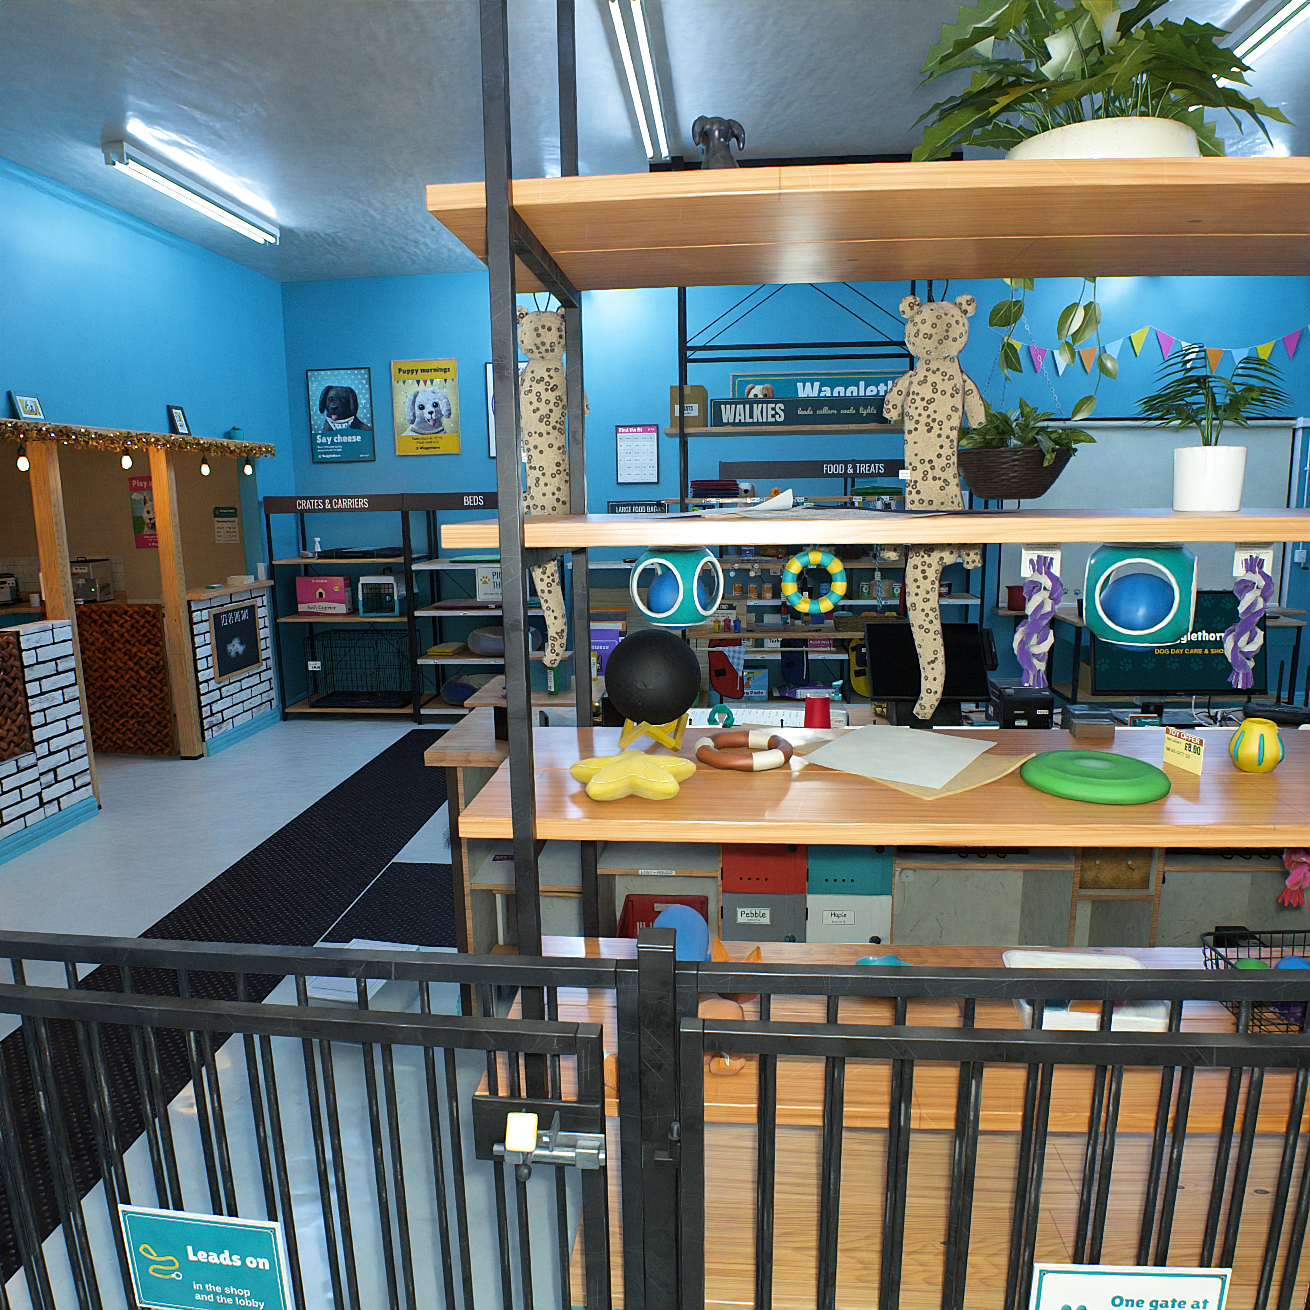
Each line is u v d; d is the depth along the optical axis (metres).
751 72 3.584
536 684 5.053
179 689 5.824
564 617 1.549
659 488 6.948
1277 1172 1.405
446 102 3.809
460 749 2.683
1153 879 2.609
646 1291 1.046
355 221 5.452
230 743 6.232
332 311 6.932
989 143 1.320
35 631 4.439
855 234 1.120
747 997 1.307
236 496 7.262
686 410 4.902
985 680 2.709
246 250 5.999
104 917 3.650
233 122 3.924
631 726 1.425
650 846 2.906
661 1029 0.982
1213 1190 0.979
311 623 7.351
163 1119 1.017
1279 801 1.108
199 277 5.840
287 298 6.945
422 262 6.477
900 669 2.757
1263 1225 1.301
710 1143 1.529
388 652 6.782
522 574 1.036
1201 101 1.111
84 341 4.771
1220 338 6.387
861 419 4.971
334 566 7.290
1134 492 6.686
